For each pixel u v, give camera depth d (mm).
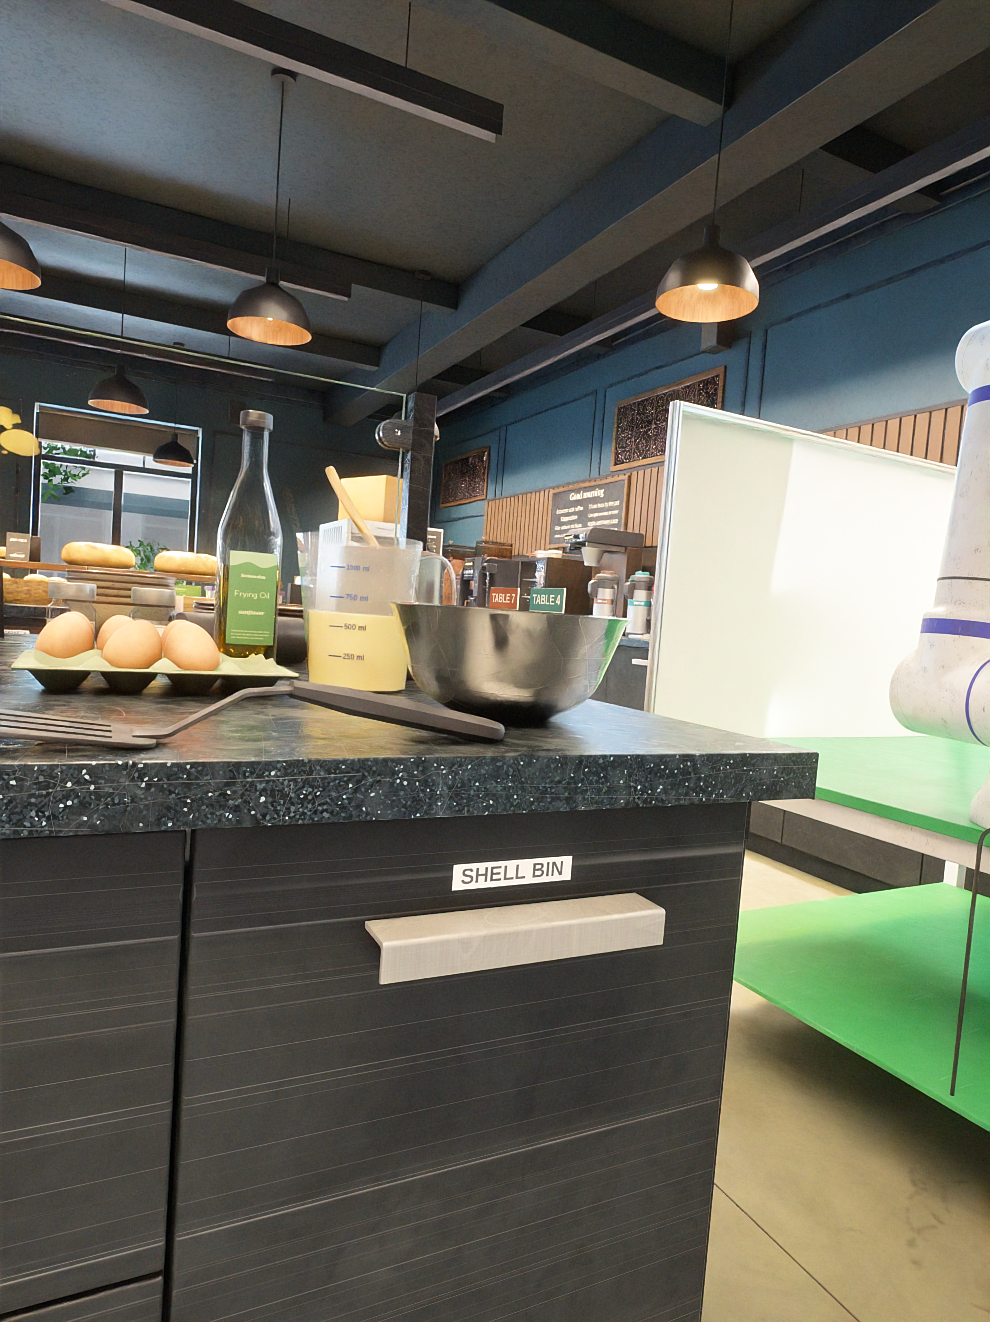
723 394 4878
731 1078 1818
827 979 1817
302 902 469
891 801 1462
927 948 2047
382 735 540
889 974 1869
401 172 4025
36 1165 420
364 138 3754
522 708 623
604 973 570
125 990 431
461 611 590
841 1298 1234
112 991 428
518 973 538
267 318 3529
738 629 2142
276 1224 480
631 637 4657
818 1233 1365
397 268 5172
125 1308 446
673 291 2894
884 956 1974
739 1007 2164
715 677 2120
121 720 524
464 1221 537
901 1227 1393
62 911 414
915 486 2415
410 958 465
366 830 483
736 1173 1501
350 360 6689
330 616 778
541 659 600
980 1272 1305
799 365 4366
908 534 2419
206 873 444
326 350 6597
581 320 5788
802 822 3374
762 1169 1517
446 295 5331
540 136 3638
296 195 4330
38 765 386
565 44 2813
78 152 4058
